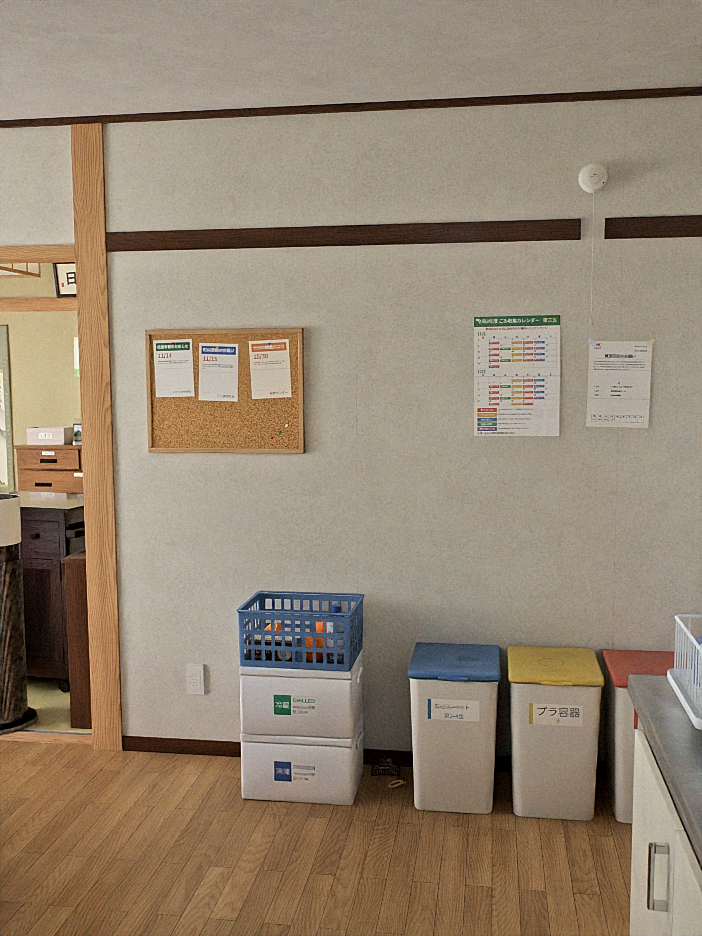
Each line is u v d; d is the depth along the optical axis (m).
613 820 3.057
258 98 3.187
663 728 1.693
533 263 3.233
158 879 2.716
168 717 3.609
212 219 3.383
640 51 2.739
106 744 3.649
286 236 3.337
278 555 3.477
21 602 3.894
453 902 2.590
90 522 3.563
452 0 2.356
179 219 3.400
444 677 3.038
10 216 3.494
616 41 2.655
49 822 3.065
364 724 3.496
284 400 3.400
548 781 3.052
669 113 3.118
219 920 2.511
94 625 3.604
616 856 2.831
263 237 3.350
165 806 3.173
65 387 6.509
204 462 3.482
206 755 3.595
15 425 6.593
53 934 2.452
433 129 3.236
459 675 3.044
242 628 3.163
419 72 2.920
